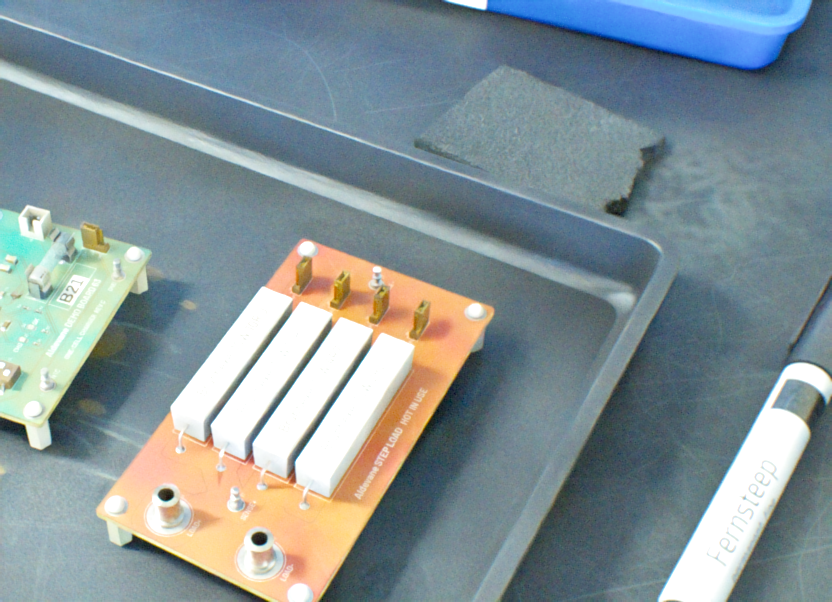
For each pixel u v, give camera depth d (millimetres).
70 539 365
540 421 379
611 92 474
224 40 509
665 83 475
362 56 497
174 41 511
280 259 428
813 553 349
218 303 418
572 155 445
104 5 529
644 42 485
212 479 357
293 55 500
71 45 476
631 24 481
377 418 362
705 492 364
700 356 394
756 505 345
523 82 471
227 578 338
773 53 467
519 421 380
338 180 444
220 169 458
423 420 364
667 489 365
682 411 382
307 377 363
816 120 457
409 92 482
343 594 348
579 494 366
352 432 350
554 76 482
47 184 459
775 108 462
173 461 361
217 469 359
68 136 475
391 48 499
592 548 355
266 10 520
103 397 396
